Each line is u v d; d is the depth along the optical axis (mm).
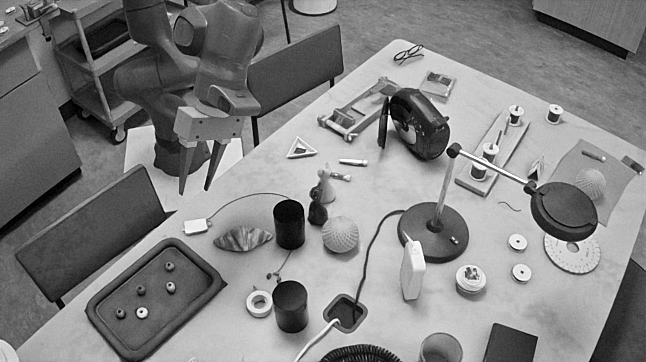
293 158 1370
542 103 1540
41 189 2133
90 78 2663
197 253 1162
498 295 1080
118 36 2279
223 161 1567
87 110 2466
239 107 826
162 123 1383
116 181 1208
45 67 2382
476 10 3446
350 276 1120
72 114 2669
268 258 1153
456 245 1147
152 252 1136
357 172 1334
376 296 1085
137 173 1237
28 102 1877
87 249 1209
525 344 974
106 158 2437
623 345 1254
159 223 1361
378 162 1358
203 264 1114
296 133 1438
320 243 1181
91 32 2327
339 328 1033
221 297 1084
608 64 3034
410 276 1004
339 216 1144
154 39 1225
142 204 1288
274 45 3101
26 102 1869
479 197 1273
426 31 3222
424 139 1266
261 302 1076
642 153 1389
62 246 1148
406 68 1656
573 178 1314
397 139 1420
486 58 3017
